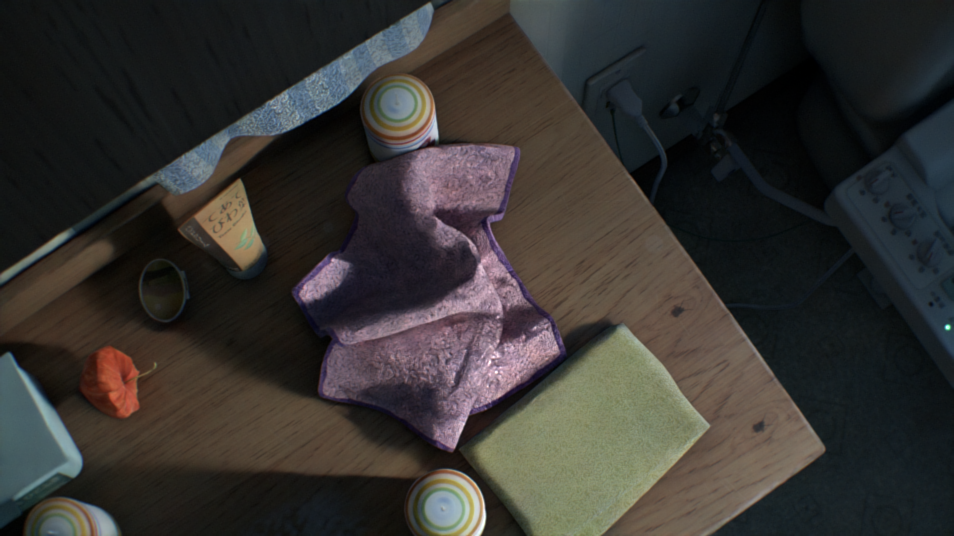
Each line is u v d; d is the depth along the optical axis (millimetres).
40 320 941
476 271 900
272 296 947
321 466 917
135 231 930
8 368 876
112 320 942
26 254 265
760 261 1784
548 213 962
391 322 889
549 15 1094
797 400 1738
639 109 1334
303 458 919
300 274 951
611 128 1507
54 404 926
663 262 954
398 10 274
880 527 1697
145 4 213
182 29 228
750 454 921
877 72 1287
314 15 254
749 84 1718
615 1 1157
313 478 915
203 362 935
